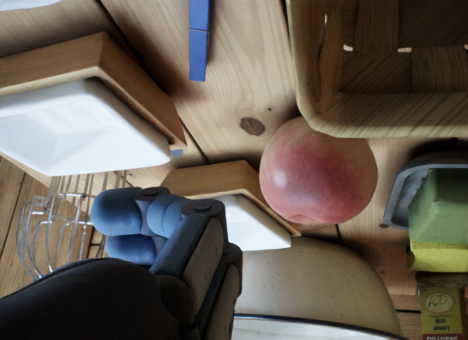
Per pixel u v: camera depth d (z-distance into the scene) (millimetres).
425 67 216
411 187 452
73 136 373
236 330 802
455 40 216
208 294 132
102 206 155
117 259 105
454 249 525
